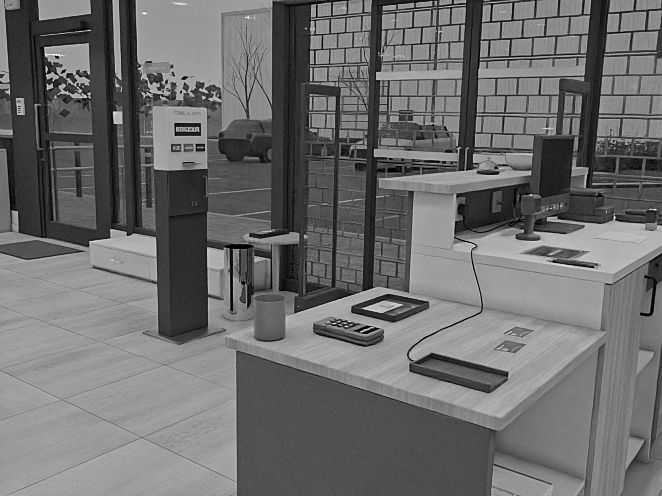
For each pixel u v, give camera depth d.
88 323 4.274
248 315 4.417
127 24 5.911
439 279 2.096
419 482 1.388
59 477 2.446
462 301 2.058
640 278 2.047
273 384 1.609
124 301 4.805
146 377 3.408
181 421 2.922
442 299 2.093
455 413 1.314
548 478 1.901
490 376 1.438
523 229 2.495
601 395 1.850
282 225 5.103
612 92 3.776
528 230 2.270
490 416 1.268
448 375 1.416
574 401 1.887
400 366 1.507
